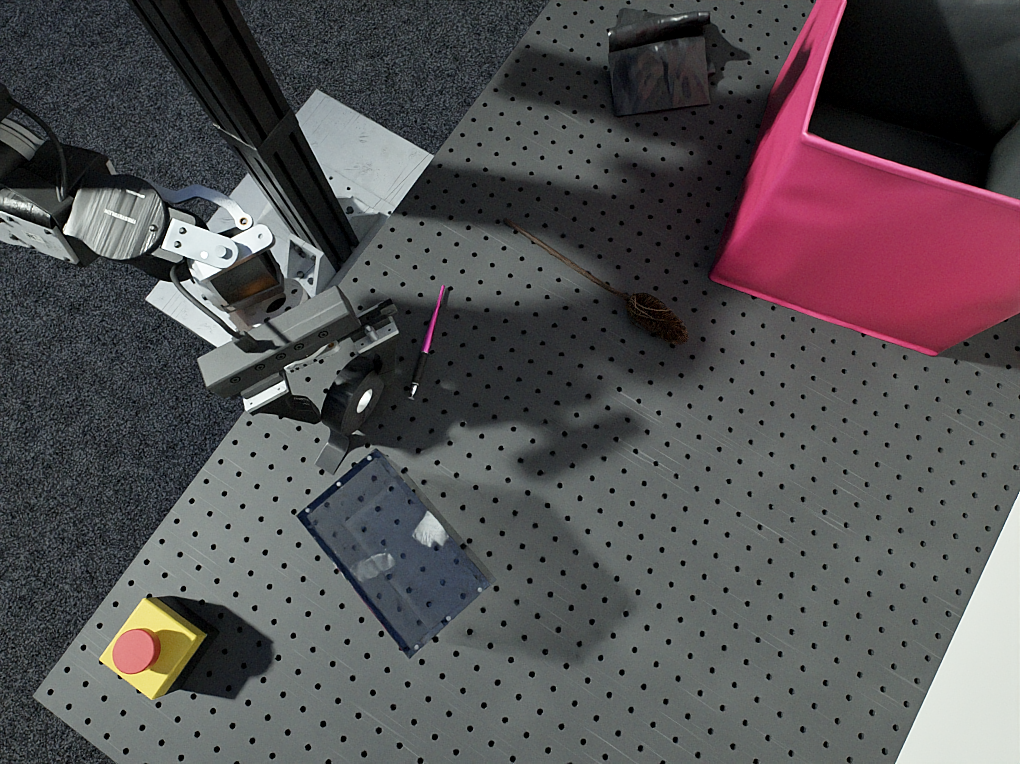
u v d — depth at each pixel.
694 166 0.834
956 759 0.598
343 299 0.532
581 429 0.756
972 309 0.651
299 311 0.533
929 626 0.700
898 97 0.785
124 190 0.513
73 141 1.667
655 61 0.842
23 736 1.338
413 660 0.700
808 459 0.744
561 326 0.786
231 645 0.707
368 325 0.629
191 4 0.564
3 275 1.582
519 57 0.877
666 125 0.849
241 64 0.648
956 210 0.541
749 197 0.696
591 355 0.777
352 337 0.642
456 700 0.690
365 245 1.057
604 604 0.710
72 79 1.711
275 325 0.532
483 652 0.701
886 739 0.674
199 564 0.727
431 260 0.810
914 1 0.677
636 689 0.690
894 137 0.823
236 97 0.679
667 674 0.693
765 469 0.742
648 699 0.687
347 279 0.805
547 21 0.890
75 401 1.504
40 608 1.397
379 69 1.703
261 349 0.526
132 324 1.547
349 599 0.716
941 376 0.764
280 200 0.861
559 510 0.735
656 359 0.775
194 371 1.517
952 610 0.703
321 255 0.978
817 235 0.633
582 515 0.733
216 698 0.694
